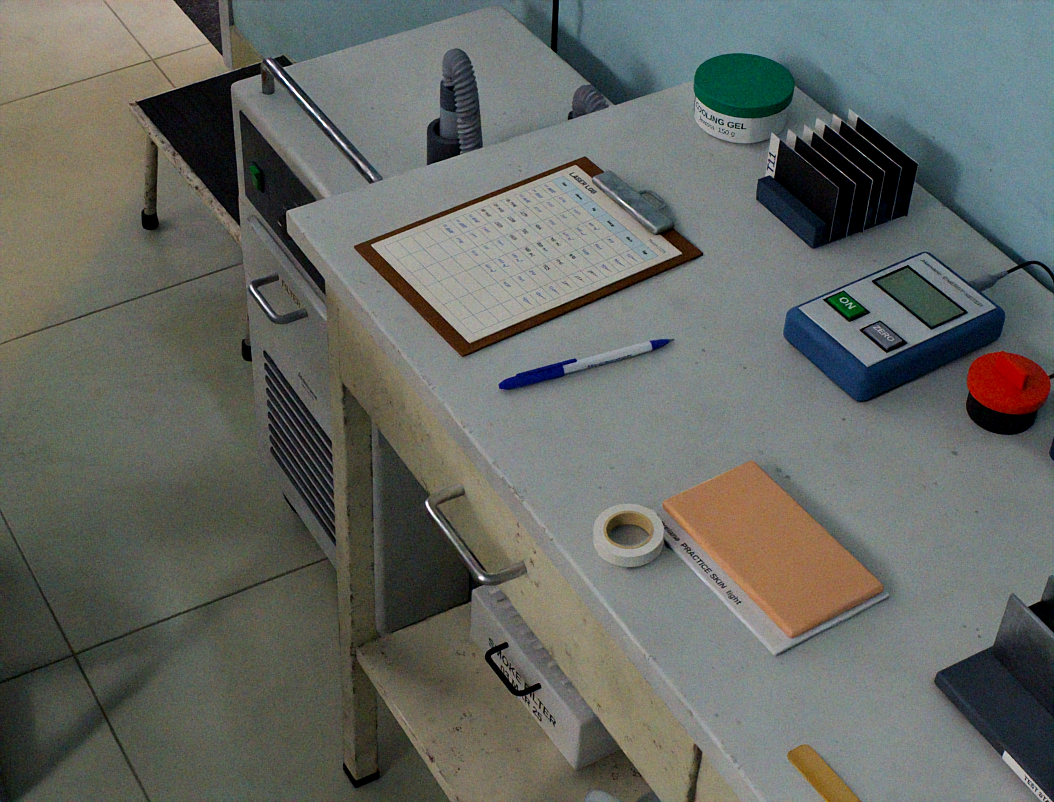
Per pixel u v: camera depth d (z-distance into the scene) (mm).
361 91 1995
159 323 2754
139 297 2803
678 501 1316
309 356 2033
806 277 1508
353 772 2111
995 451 1349
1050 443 1351
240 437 2564
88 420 2609
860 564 1262
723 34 1832
